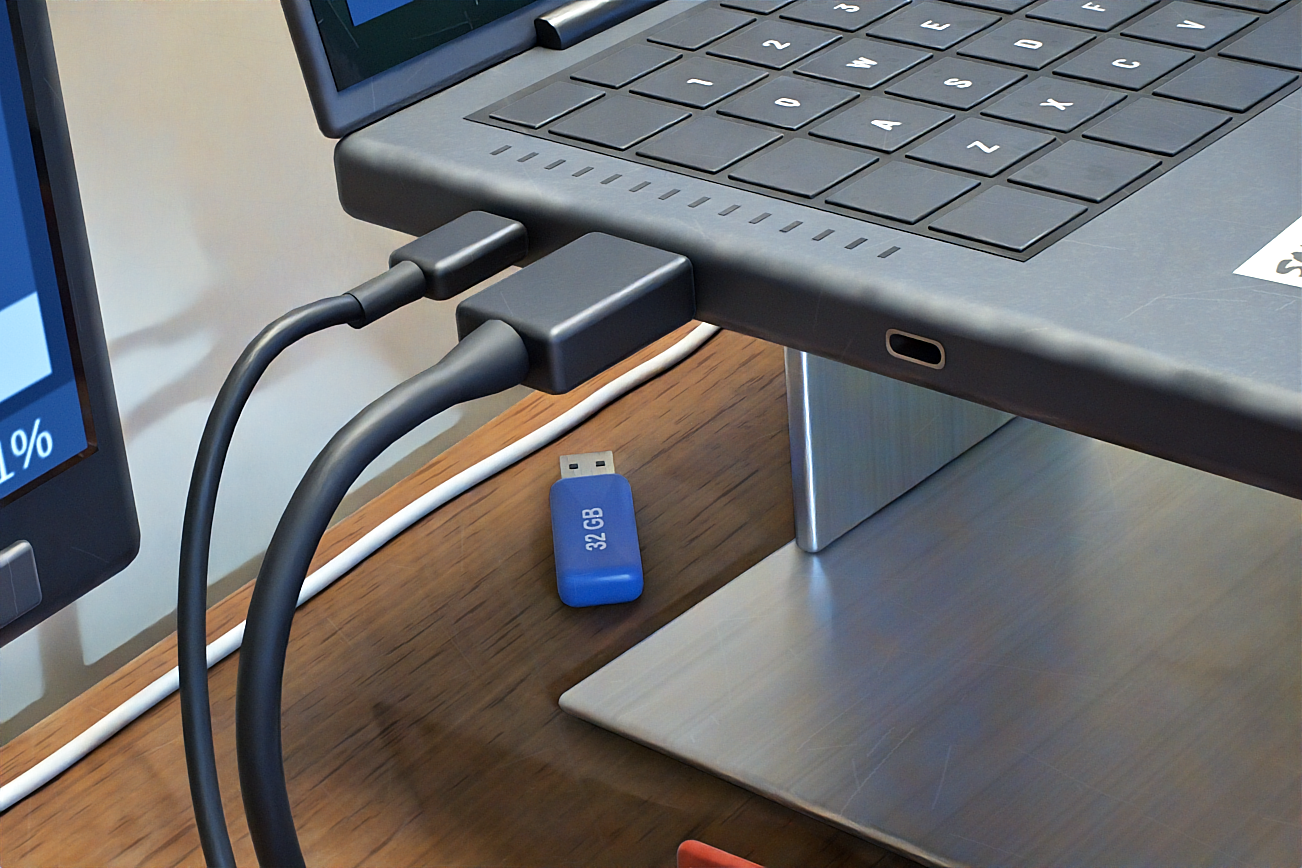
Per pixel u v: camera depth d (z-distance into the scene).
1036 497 0.620
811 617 0.588
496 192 0.466
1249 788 0.519
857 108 0.472
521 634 0.608
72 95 0.600
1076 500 0.617
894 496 0.624
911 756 0.541
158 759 0.582
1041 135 0.453
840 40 0.502
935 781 0.533
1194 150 0.443
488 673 0.596
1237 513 0.604
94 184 0.610
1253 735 0.533
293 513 0.405
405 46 0.497
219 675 0.607
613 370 0.711
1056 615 0.578
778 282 0.427
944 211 0.434
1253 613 0.570
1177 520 0.605
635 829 0.541
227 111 0.636
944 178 0.443
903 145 0.457
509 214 0.464
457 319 0.432
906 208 0.435
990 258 0.418
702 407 0.688
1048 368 0.397
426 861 0.540
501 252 0.458
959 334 0.406
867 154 0.455
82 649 0.638
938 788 0.531
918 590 0.593
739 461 0.663
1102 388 0.391
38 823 0.566
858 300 0.418
